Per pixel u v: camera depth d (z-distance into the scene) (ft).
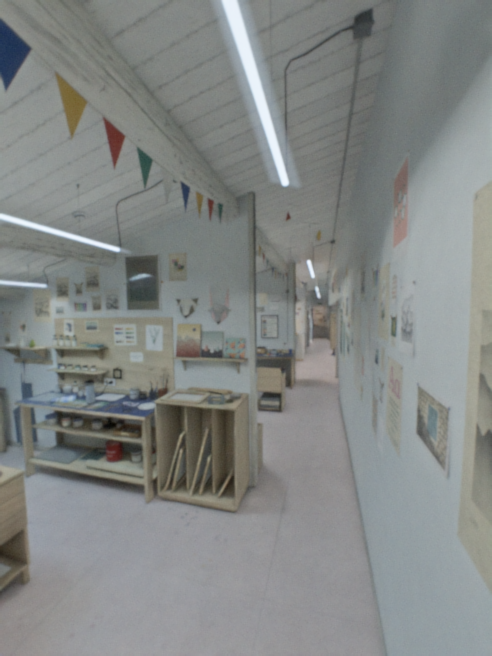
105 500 9.048
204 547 7.194
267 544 7.265
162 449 9.125
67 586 6.124
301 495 9.209
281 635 5.148
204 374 9.920
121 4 3.357
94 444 11.460
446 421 2.587
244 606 5.696
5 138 4.797
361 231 8.453
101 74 3.533
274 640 5.067
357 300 9.395
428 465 3.020
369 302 6.987
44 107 4.432
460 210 2.335
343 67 5.120
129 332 10.604
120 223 8.977
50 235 7.995
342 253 16.709
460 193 2.331
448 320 2.573
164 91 4.720
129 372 10.717
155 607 5.685
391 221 4.736
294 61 4.757
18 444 12.649
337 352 24.946
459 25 2.268
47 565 6.648
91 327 11.073
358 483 8.781
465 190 2.247
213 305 9.569
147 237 10.205
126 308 10.562
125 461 10.208
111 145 3.542
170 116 5.282
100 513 8.450
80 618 5.455
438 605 2.656
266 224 12.473
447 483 2.548
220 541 7.383
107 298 10.835
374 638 5.052
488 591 1.860
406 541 3.738
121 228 9.338
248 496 9.204
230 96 5.169
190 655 4.845
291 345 23.407
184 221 9.773
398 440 4.221
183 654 4.860
